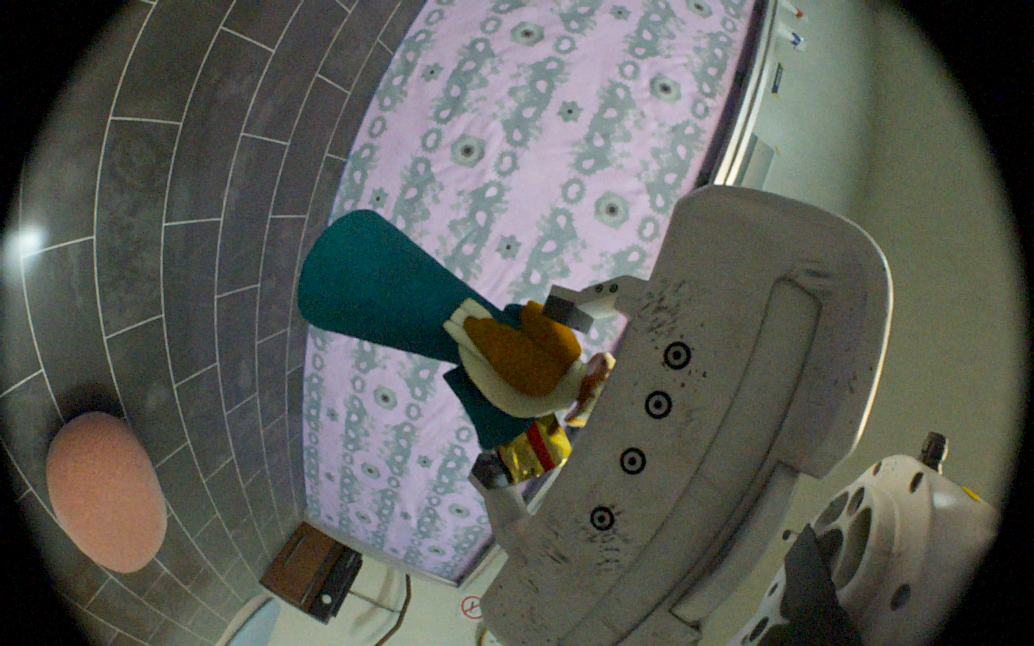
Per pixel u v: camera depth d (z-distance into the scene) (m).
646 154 0.363
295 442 0.606
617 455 0.084
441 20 0.306
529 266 0.443
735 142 0.308
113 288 0.117
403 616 0.903
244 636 0.380
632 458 0.080
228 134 0.182
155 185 0.128
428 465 0.601
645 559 0.070
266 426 0.472
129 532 0.097
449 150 0.393
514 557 0.099
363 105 0.361
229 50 0.114
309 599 0.793
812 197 0.774
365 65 0.302
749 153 0.779
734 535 0.053
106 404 0.123
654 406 0.079
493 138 0.381
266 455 0.490
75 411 0.078
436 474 0.608
